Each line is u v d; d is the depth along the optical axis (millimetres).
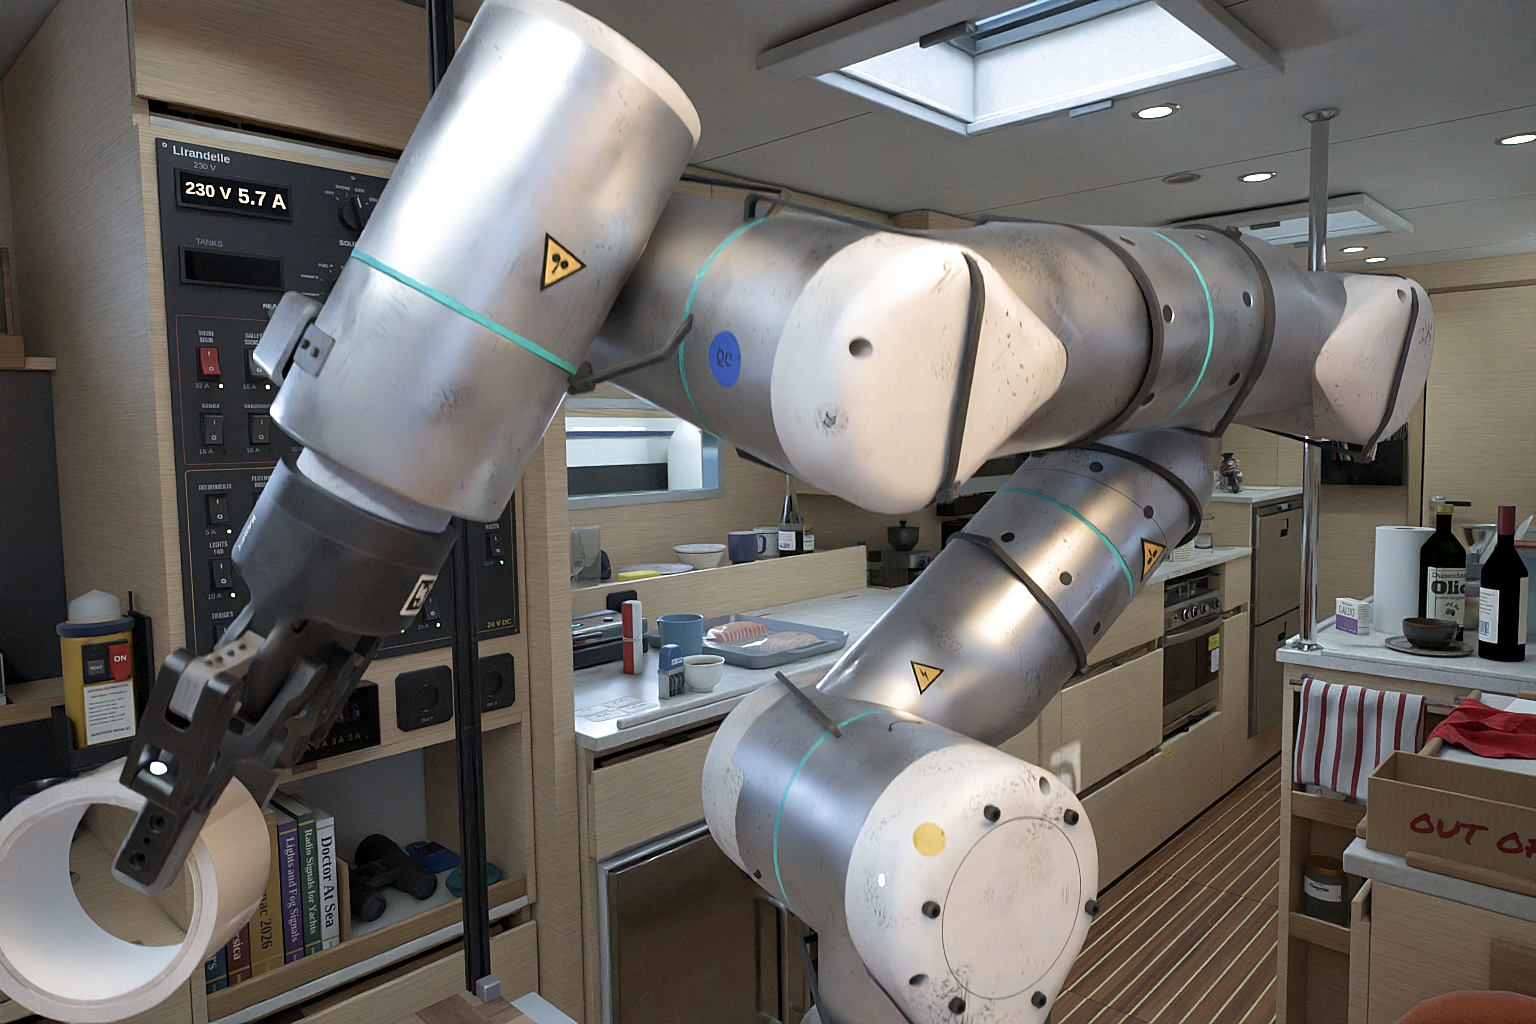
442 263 356
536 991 1590
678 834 1684
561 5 356
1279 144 2167
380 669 1380
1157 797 3162
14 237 1657
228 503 1224
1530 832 1021
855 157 2213
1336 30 1540
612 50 358
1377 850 1120
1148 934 2686
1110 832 2914
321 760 1326
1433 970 1067
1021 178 2425
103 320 1303
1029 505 575
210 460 1207
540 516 1510
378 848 1624
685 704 1656
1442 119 2007
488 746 1626
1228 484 3911
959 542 584
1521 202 2791
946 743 456
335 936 1398
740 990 1755
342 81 1311
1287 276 507
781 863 479
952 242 340
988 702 535
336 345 362
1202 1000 2375
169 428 1179
